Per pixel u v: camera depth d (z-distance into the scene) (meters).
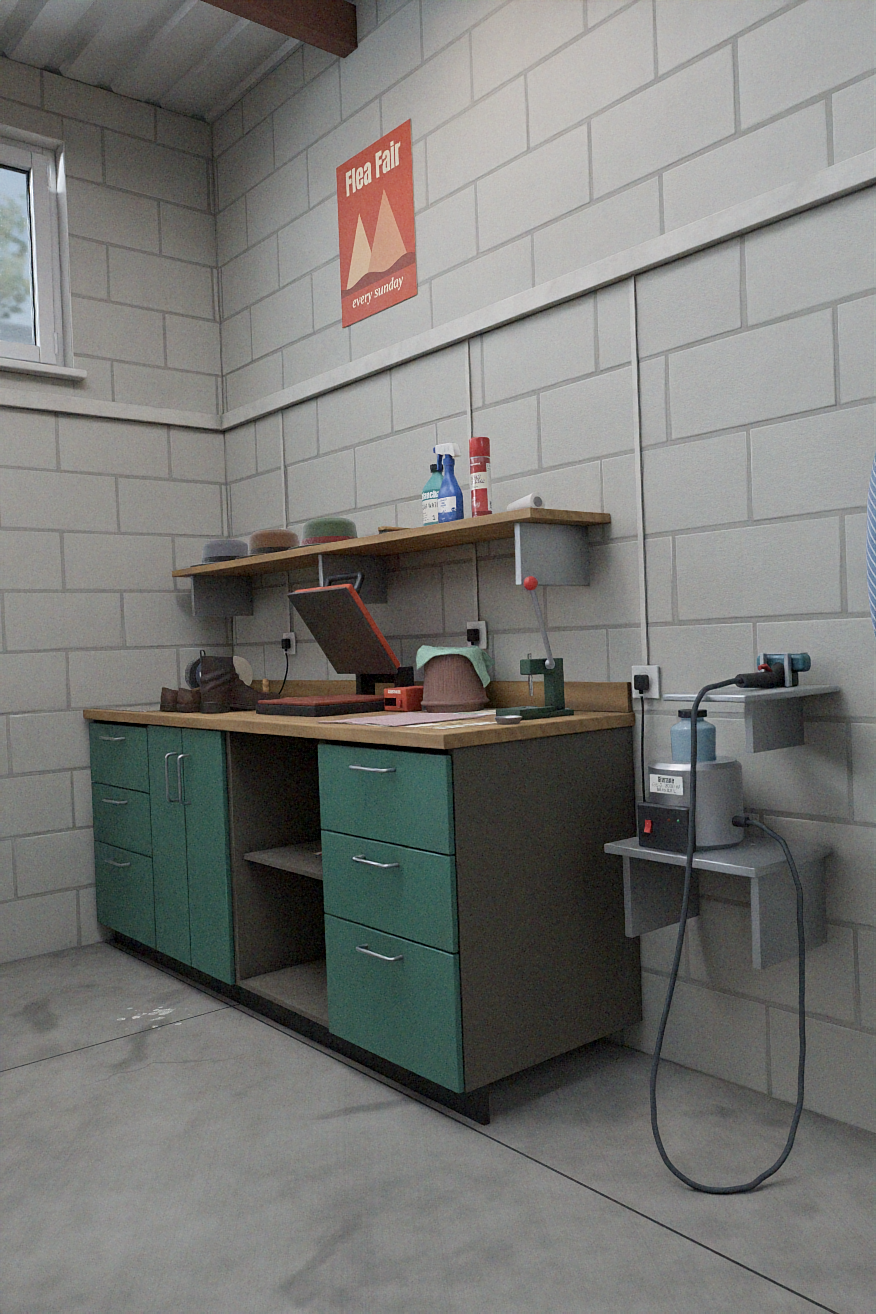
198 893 3.244
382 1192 2.071
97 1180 2.162
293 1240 1.915
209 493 4.269
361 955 2.566
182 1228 1.969
